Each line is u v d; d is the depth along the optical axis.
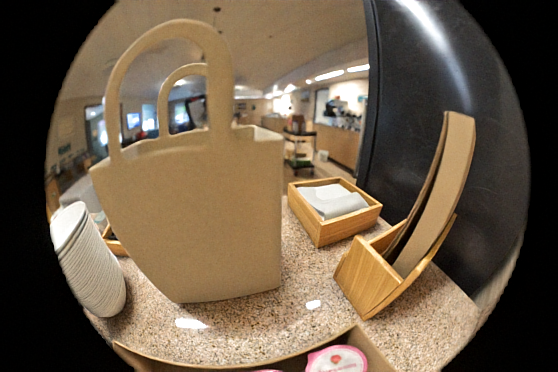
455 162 0.072
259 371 0.059
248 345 0.117
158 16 0.618
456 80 0.142
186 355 0.069
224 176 0.118
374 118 0.447
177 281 0.134
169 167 0.094
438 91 0.206
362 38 1.707
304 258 0.283
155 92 4.588
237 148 0.114
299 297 0.202
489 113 0.081
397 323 0.121
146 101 5.049
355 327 0.097
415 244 0.113
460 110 0.162
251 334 0.135
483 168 0.125
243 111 10.444
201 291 0.156
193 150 0.099
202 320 0.138
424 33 0.156
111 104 0.050
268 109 11.014
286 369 0.083
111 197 0.072
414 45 0.209
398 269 0.130
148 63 1.797
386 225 0.365
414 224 0.141
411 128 0.320
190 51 2.110
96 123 3.044
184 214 0.112
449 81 0.163
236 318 0.157
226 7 1.017
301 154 3.099
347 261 0.198
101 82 1.071
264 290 0.208
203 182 0.111
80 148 1.163
